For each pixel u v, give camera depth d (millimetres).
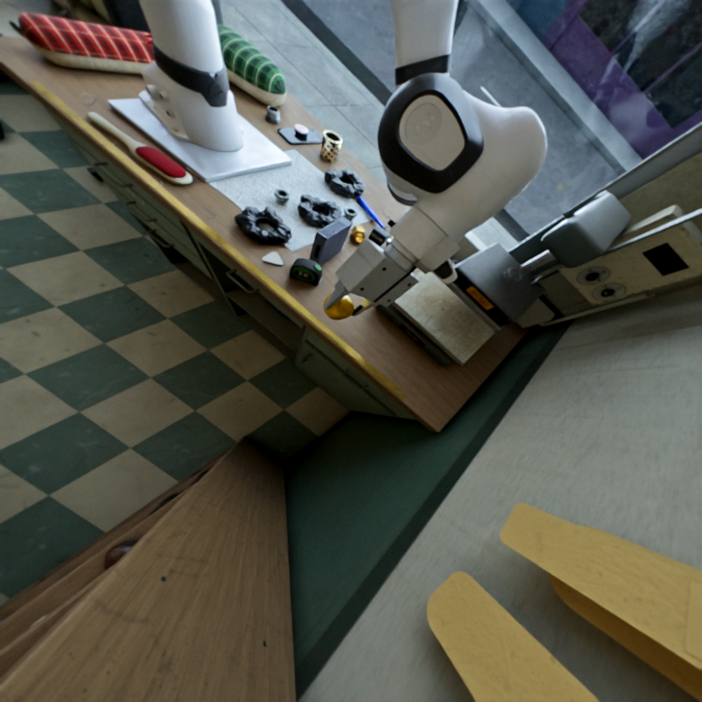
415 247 288
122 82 523
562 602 213
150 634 220
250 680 243
